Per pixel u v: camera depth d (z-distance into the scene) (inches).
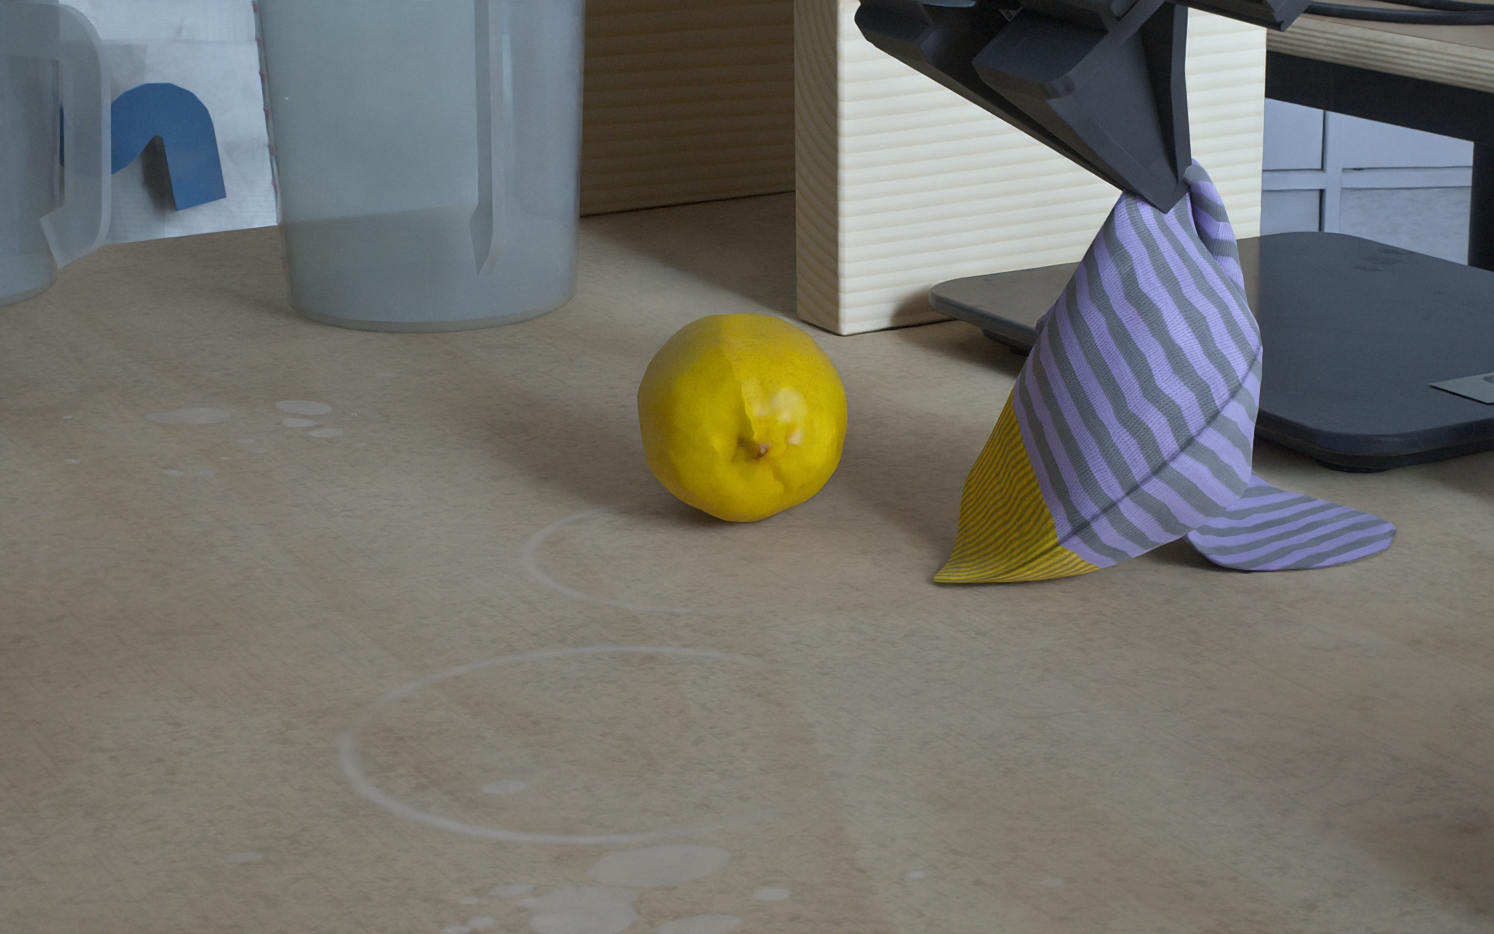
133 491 31.68
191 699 25.62
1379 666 26.00
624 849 22.42
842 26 36.75
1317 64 60.35
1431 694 25.32
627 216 45.45
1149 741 24.38
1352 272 37.79
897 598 27.94
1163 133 27.32
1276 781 23.52
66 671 26.34
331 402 35.10
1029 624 27.19
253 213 99.58
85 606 28.05
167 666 26.43
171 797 23.52
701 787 23.57
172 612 27.85
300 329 38.65
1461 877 21.72
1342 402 31.75
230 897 21.68
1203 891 21.55
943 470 32.01
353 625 27.42
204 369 36.70
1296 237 39.89
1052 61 24.97
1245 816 22.86
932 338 37.71
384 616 27.65
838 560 29.07
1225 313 27.23
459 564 29.12
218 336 38.35
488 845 22.52
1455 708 25.00
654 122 45.58
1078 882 21.73
